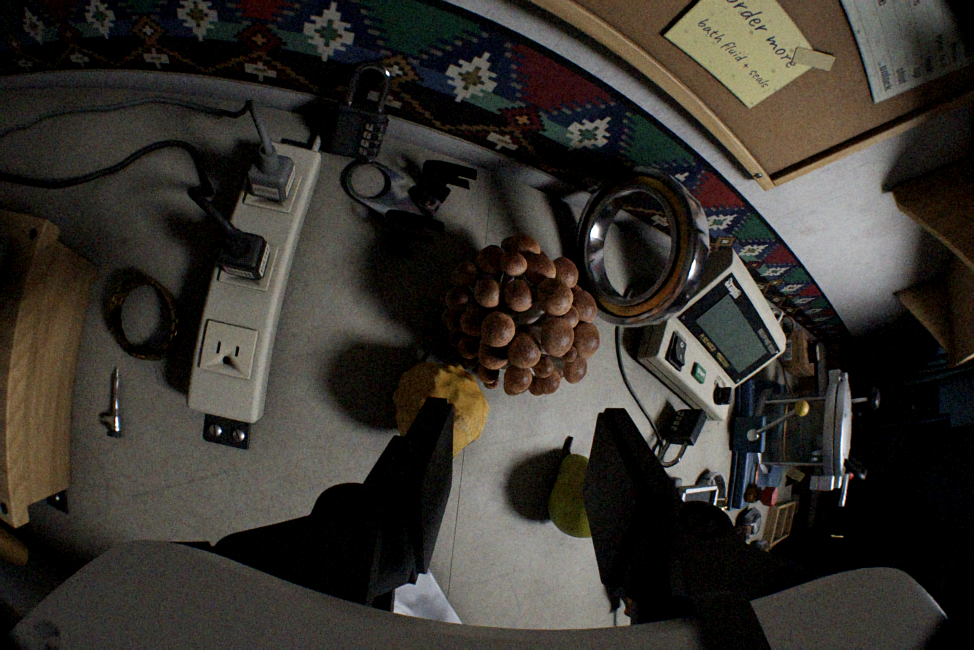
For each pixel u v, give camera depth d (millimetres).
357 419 245
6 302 76
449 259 302
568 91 232
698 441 413
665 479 55
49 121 140
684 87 186
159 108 205
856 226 268
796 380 675
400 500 58
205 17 151
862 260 330
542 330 212
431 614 219
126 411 168
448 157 322
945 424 699
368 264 271
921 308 306
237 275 192
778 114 178
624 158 296
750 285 319
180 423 187
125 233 186
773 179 244
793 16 100
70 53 117
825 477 329
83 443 142
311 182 234
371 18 180
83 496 130
